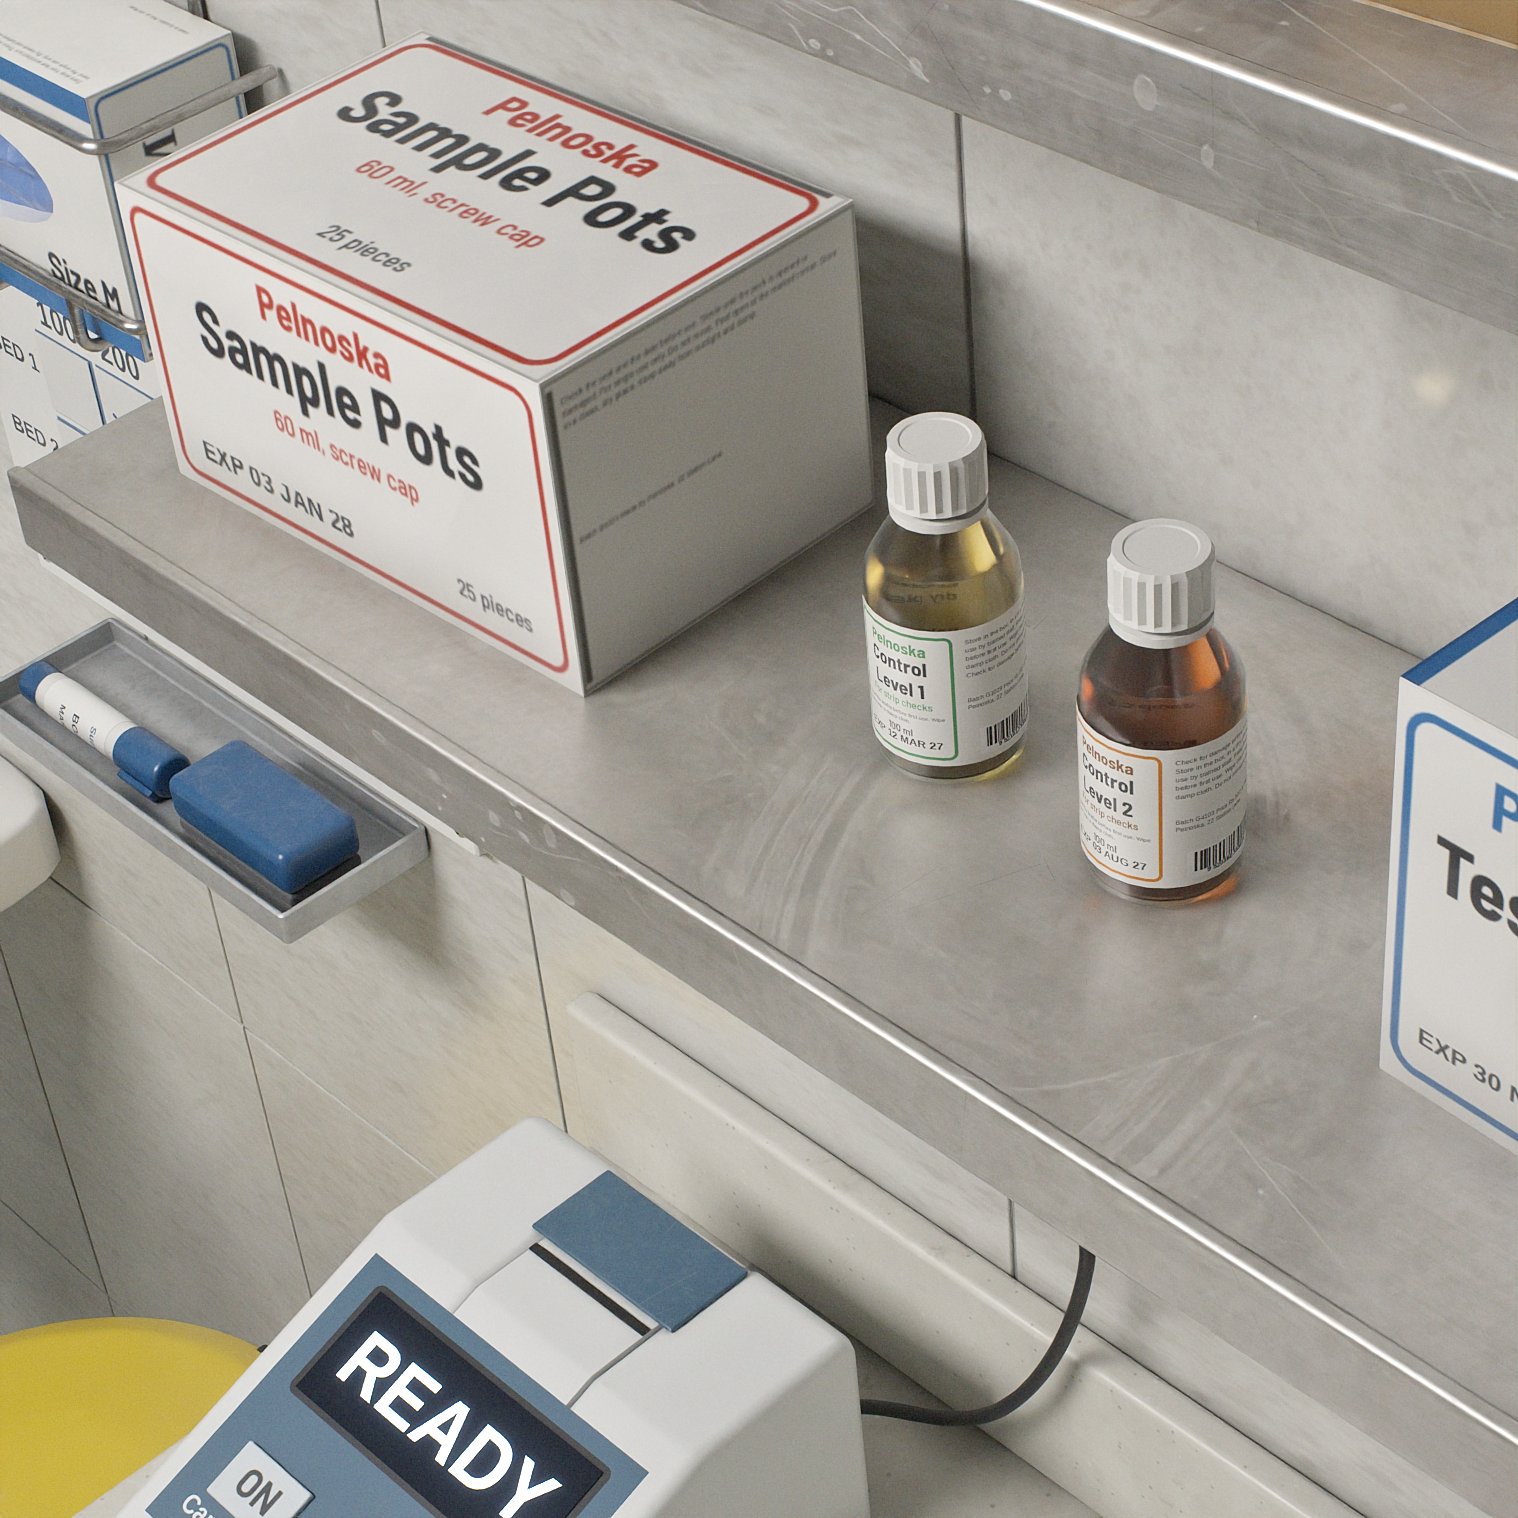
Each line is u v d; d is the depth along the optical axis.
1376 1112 0.807
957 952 0.867
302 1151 1.847
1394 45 0.586
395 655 0.993
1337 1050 0.826
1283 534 0.971
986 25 0.622
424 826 1.514
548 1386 1.243
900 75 0.648
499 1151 1.337
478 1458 1.233
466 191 0.991
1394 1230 0.776
